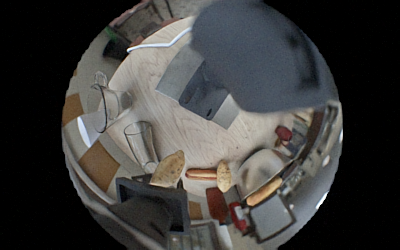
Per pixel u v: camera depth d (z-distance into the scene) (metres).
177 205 0.067
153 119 0.160
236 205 0.623
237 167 0.289
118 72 0.088
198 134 0.194
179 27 0.072
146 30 0.094
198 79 0.123
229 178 0.199
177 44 0.097
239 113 0.185
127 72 0.098
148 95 0.136
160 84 0.123
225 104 0.160
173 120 0.169
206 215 0.377
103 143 0.150
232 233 0.301
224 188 0.194
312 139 1.423
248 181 0.176
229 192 1.187
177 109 0.160
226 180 0.196
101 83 0.157
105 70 0.167
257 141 0.242
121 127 0.150
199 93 0.126
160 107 0.152
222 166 0.220
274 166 0.143
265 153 0.198
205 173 0.234
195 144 0.205
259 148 0.263
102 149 0.137
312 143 1.430
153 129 0.170
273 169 0.139
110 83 0.091
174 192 0.066
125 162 0.222
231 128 0.200
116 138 0.159
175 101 0.153
